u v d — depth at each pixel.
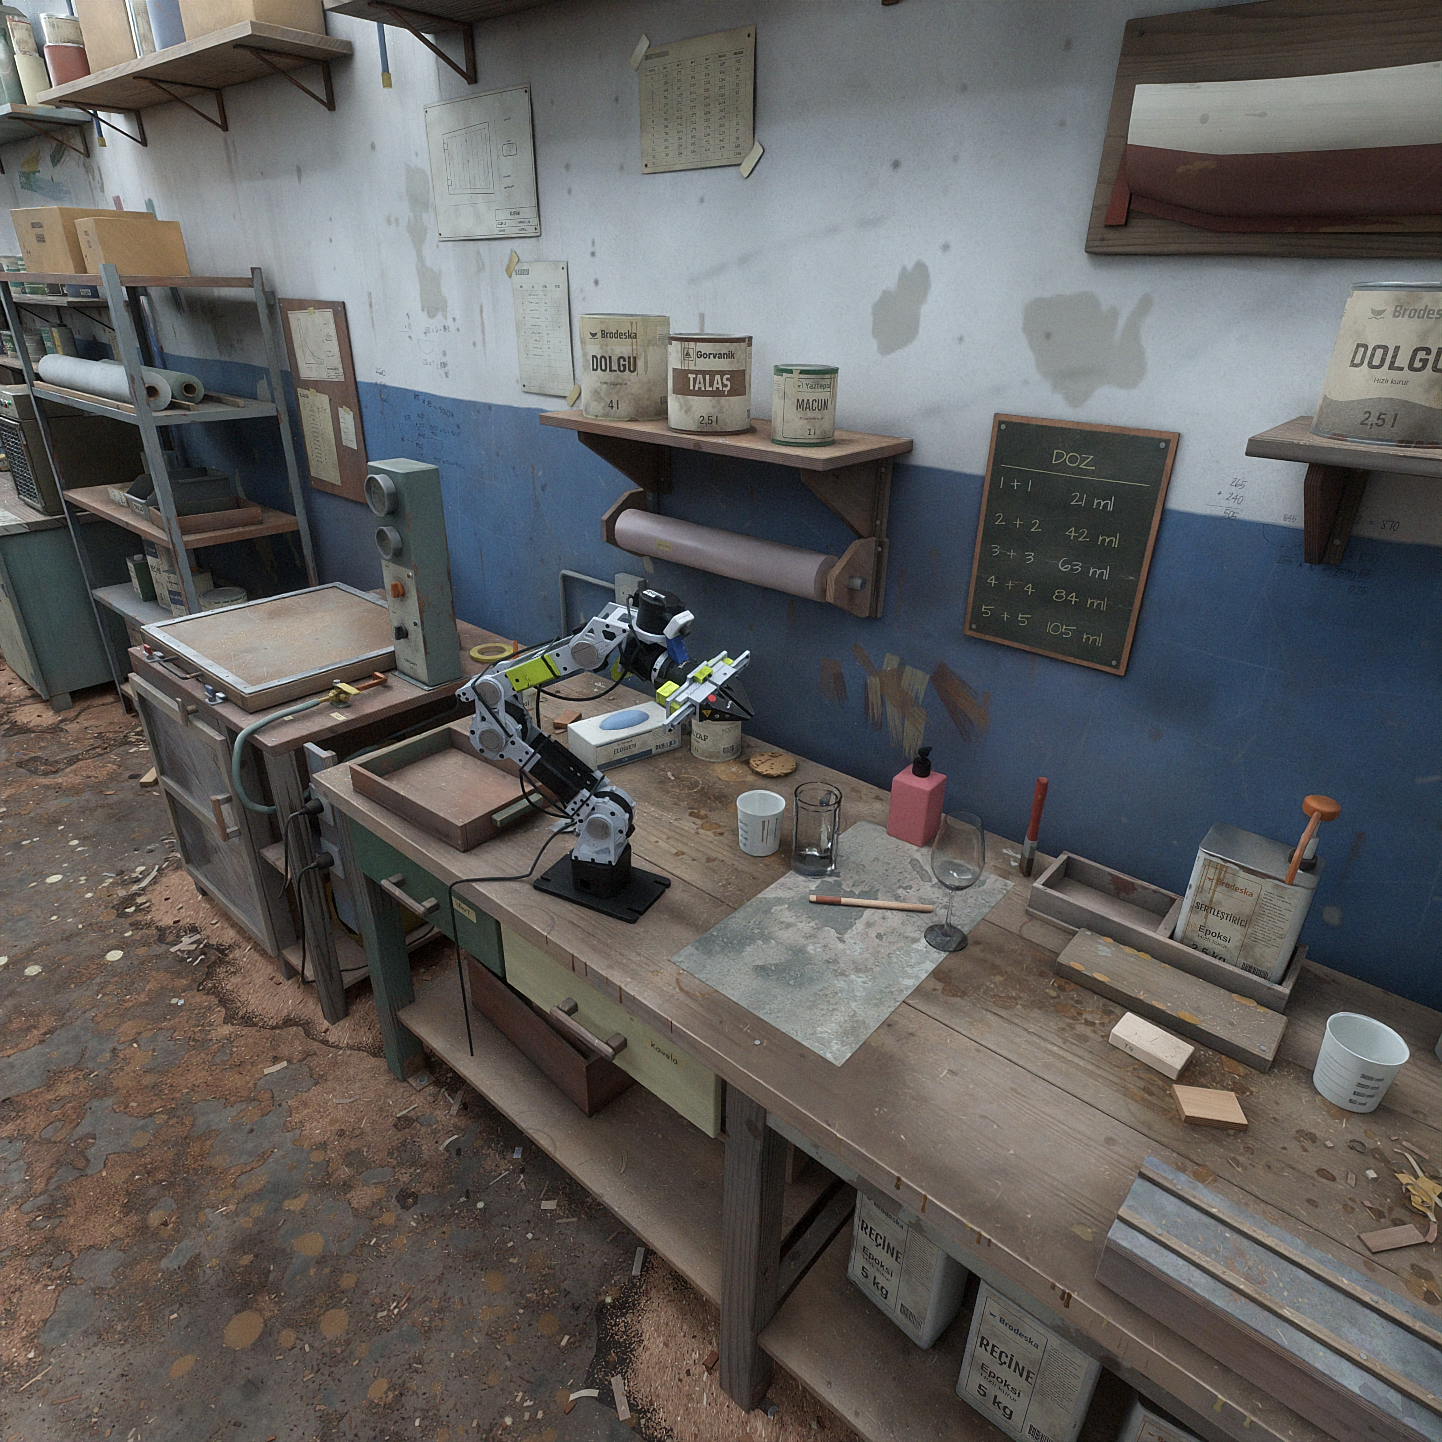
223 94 2.810
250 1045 2.333
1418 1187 1.071
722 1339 1.554
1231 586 1.381
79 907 2.826
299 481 3.230
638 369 1.750
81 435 3.823
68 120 3.459
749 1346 1.499
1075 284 1.391
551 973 1.519
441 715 2.476
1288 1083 1.213
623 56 1.800
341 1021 2.396
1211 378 1.312
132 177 3.410
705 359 1.580
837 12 1.497
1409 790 1.312
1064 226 1.375
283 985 2.519
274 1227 1.889
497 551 2.621
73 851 3.097
